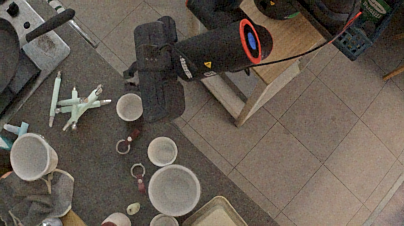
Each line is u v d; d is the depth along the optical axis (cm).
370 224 175.1
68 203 86.6
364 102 184.8
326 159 180.5
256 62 64.4
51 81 92.6
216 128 182.7
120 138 90.4
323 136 182.2
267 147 181.4
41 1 96.1
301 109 184.1
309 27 102.3
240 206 88.1
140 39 74.5
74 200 88.1
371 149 181.2
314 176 179.2
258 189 178.4
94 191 88.5
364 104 184.6
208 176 89.1
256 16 102.7
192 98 184.8
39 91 92.2
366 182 178.7
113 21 191.0
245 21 64.0
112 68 93.0
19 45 84.6
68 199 87.0
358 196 177.6
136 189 88.6
